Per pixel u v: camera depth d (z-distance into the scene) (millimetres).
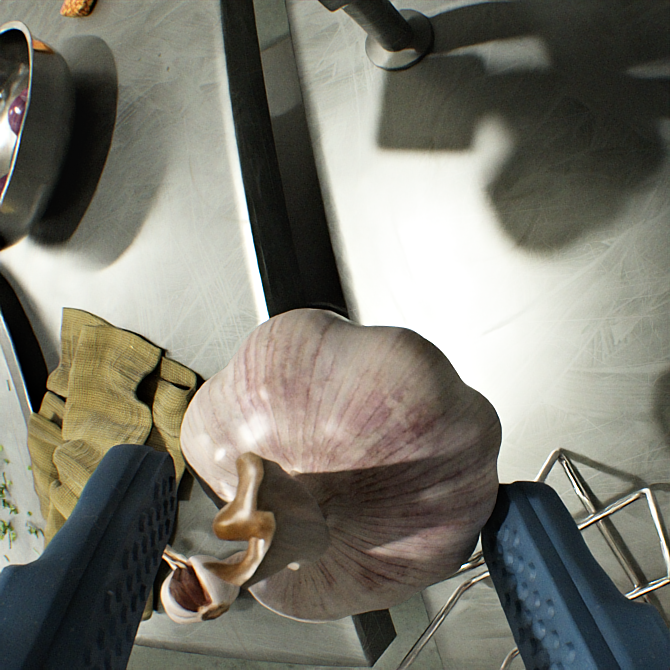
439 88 311
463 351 325
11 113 352
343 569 80
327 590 81
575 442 310
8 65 352
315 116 339
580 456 310
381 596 85
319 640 336
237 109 317
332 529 78
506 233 309
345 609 84
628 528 306
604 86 281
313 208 1057
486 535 101
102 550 58
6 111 388
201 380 341
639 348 294
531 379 314
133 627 61
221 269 327
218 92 316
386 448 77
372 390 78
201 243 330
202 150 324
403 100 319
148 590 70
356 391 78
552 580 73
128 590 61
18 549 461
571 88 287
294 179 1064
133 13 339
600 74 281
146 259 348
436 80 311
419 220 325
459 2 300
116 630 54
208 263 330
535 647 74
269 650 352
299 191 1063
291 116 1052
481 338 321
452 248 320
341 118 333
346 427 76
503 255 311
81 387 359
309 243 1067
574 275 300
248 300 322
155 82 334
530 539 82
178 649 387
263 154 340
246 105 328
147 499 72
